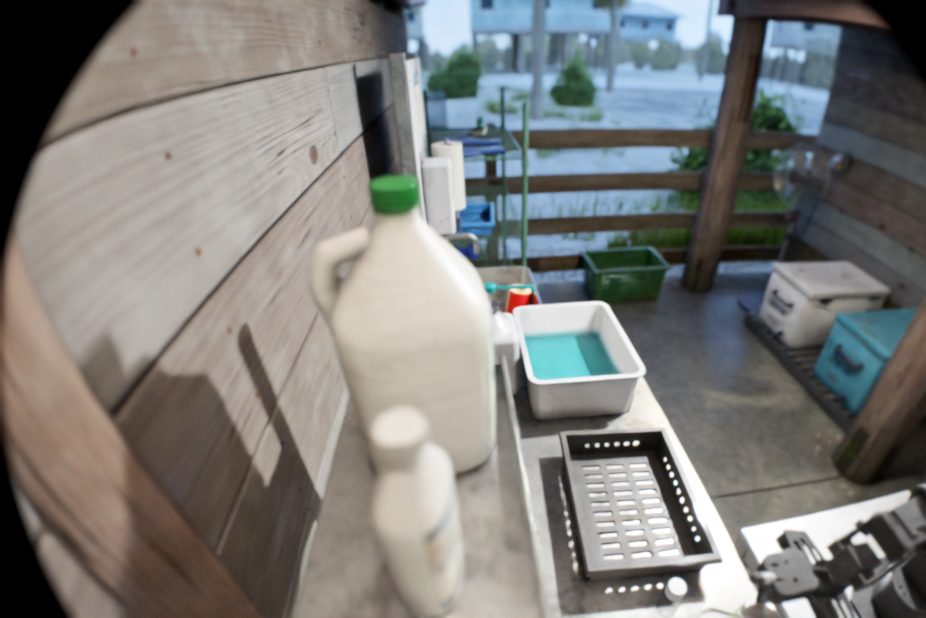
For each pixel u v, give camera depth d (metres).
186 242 0.388
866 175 2.683
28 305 0.202
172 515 0.319
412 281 0.362
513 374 1.231
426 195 1.334
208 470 0.401
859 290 2.522
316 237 0.772
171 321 0.362
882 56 2.314
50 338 0.219
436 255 0.372
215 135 0.439
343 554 0.399
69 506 0.227
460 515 0.433
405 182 0.353
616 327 1.306
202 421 0.399
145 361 0.325
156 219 0.344
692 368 2.757
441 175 1.304
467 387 0.406
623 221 3.460
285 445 0.586
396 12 2.308
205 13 0.401
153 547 0.293
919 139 2.203
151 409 0.328
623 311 3.334
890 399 1.744
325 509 0.440
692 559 0.800
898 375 1.692
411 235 0.364
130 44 0.289
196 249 0.405
